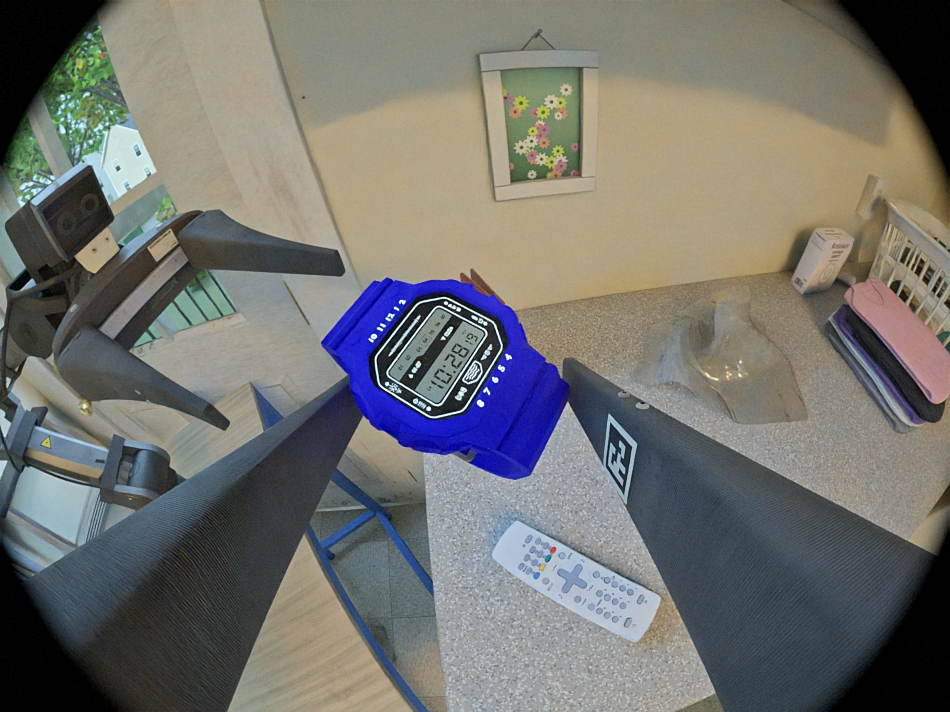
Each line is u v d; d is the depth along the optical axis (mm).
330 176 381
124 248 134
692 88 321
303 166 349
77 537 517
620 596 266
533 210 460
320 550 395
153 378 81
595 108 337
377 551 1143
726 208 471
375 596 1023
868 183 389
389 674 267
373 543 1166
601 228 491
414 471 1009
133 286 128
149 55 188
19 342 114
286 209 385
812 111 310
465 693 233
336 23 243
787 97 303
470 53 293
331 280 480
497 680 241
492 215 459
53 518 468
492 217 461
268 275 471
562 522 350
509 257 516
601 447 67
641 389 451
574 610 268
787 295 534
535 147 382
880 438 292
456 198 433
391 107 331
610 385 70
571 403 90
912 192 384
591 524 342
